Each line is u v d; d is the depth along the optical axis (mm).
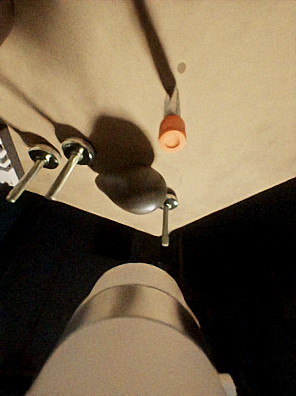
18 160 237
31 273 1558
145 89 140
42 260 1654
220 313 2441
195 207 282
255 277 2562
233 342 2301
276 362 2265
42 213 1791
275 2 93
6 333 1291
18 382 1153
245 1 94
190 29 107
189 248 2300
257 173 200
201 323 2198
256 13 97
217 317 2378
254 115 145
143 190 165
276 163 184
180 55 118
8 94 160
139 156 203
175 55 118
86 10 106
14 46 127
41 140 204
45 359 1326
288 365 2159
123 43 117
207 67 122
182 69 125
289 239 1951
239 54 113
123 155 206
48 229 1829
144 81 135
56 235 1839
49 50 126
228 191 235
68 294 1621
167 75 129
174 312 67
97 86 143
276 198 1369
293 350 2175
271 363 2303
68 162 178
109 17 107
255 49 110
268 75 121
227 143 172
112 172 195
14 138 207
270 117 145
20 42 125
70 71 136
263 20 99
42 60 132
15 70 141
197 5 98
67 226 1951
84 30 114
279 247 2183
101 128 178
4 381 1125
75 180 265
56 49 125
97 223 2157
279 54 111
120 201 176
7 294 1404
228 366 1644
